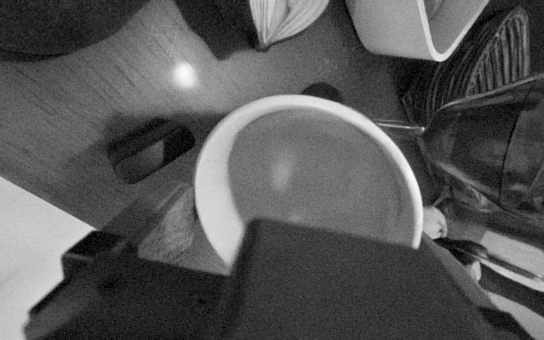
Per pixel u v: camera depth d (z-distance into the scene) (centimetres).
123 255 5.9
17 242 27.6
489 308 7.2
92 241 6.8
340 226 15.1
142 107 16.3
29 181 14.0
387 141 8.0
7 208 26.6
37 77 13.3
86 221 16.0
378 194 14.0
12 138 13.3
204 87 18.2
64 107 14.2
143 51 15.7
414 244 8.8
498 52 33.5
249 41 15.7
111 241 6.9
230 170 13.2
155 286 5.3
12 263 27.8
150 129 14.2
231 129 10.2
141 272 5.5
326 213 16.3
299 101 8.5
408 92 31.5
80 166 15.1
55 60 13.6
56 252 29.7
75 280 5.1
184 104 17.7
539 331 108.0
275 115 12.8
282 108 9.1
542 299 47.1
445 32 23.8
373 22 22.4
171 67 16.7
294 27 15.7
